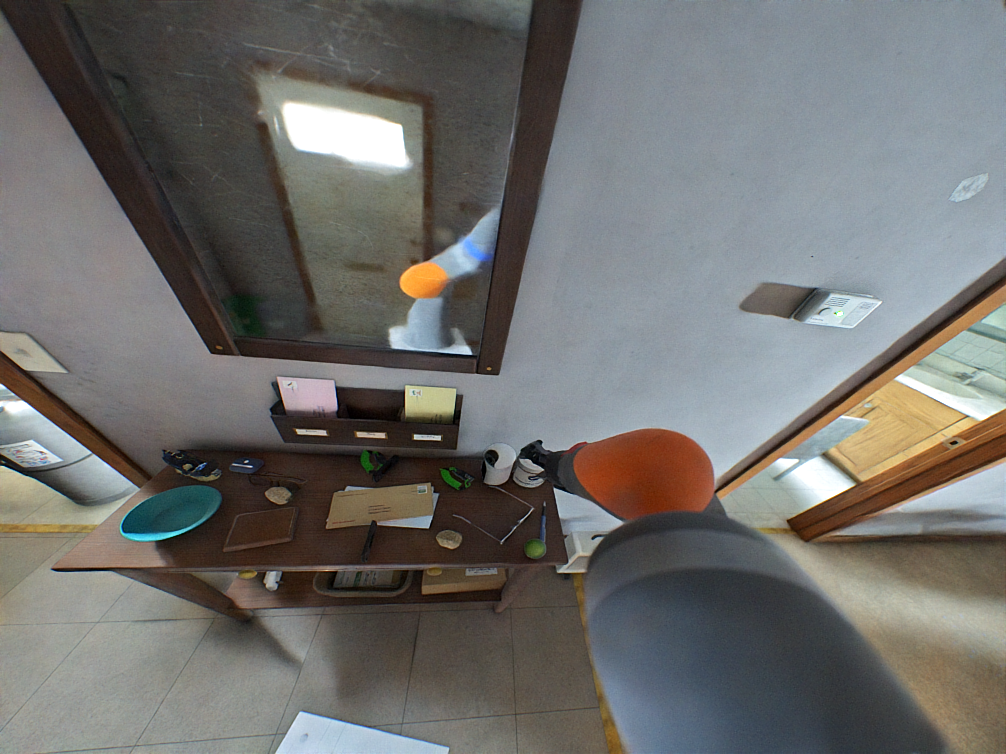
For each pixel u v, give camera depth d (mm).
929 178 491
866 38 379
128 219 452
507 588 1038
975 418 1694
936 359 2260
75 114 372
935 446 1317
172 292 556
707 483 324
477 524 783
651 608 159
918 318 687
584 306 621
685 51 378
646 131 431
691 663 136
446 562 696
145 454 883
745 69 392
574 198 484
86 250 500
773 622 143
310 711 967
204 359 662
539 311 623
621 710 150
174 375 688
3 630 1022
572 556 1247
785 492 2064
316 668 1050
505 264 528
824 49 383
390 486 840
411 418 795
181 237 481
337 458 894
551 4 332
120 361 654
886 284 622
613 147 441
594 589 200
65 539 1264
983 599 1609
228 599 997
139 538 626
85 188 442
